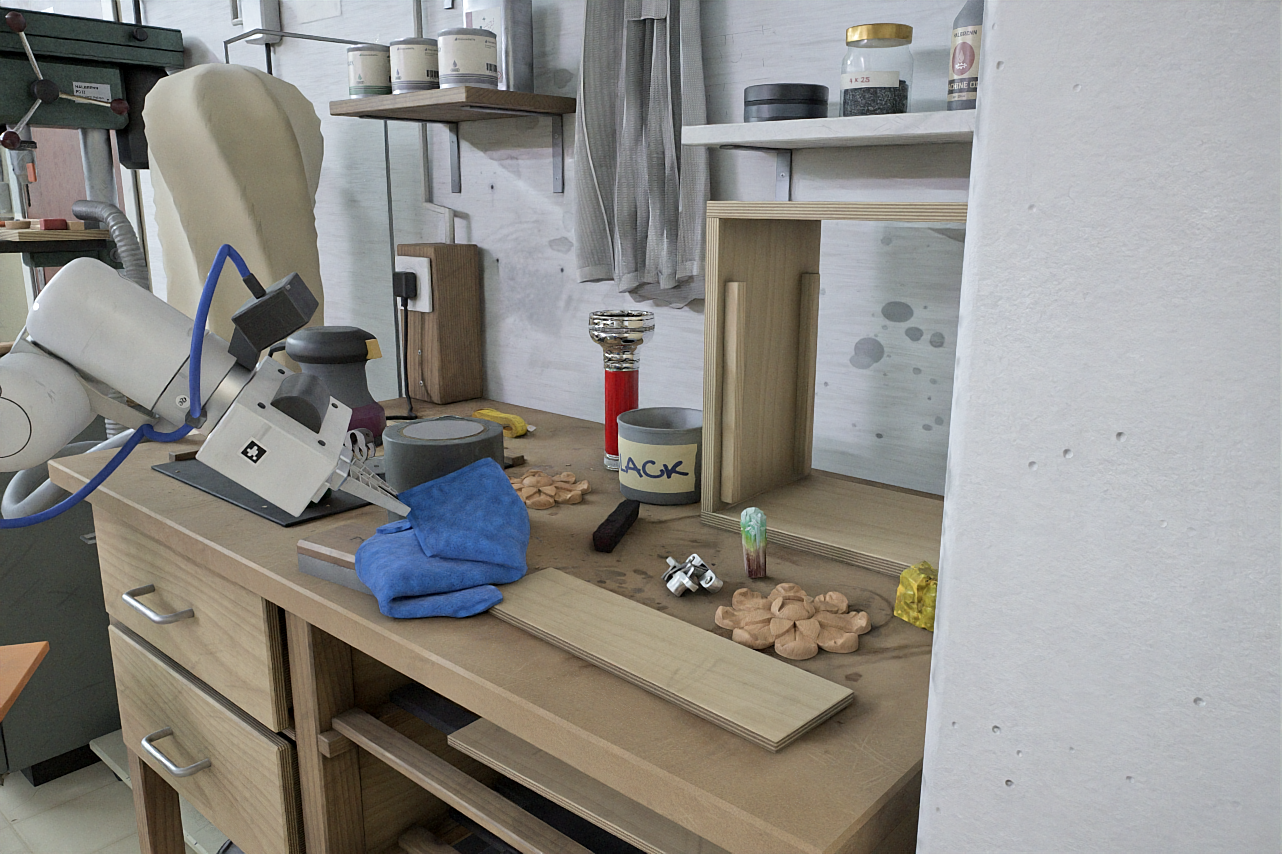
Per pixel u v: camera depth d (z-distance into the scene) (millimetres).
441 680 688
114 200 2043
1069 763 421
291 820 972
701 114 1166
